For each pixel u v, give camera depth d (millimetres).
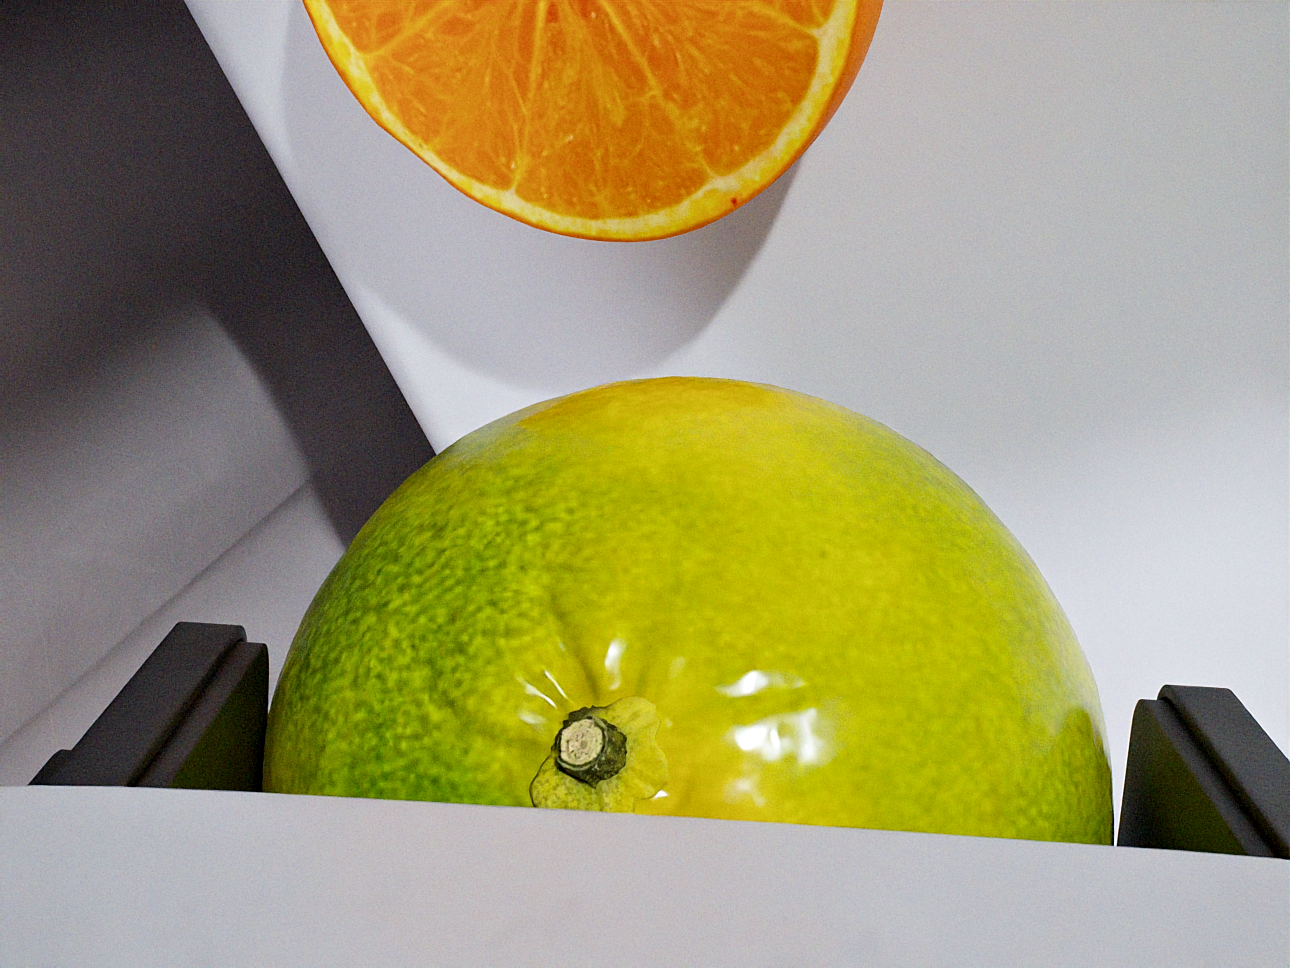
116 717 144
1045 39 243
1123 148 245
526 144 241
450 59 241
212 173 446
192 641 162
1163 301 252
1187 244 248
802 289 272
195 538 401
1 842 94
